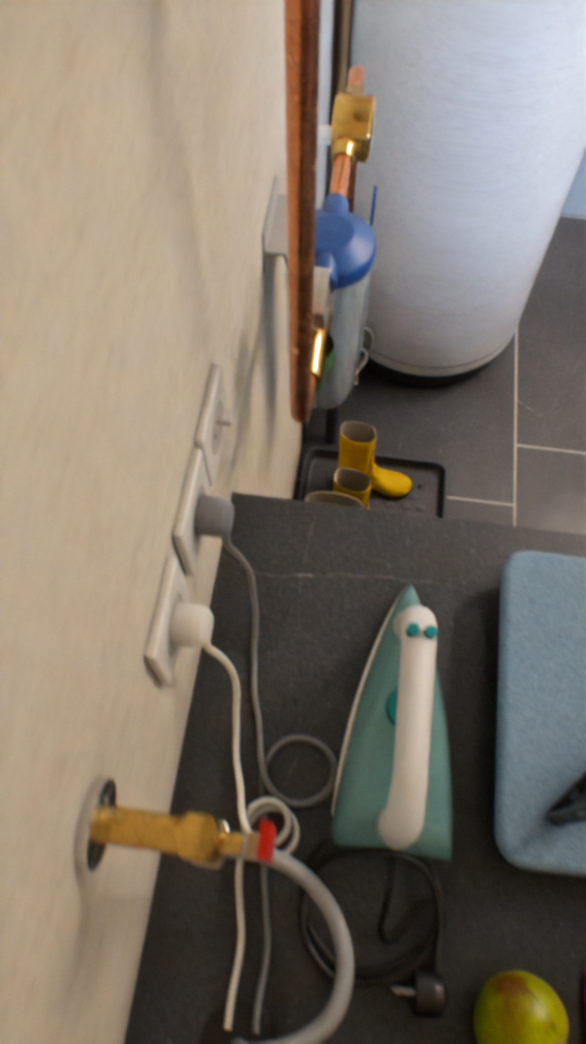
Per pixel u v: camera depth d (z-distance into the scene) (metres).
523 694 0.740
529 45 1.220
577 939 0.693
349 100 0.991
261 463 1.154
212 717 0.777
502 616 0.781
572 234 2.352
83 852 0.444
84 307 0.357
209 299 0.634
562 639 0.765
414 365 1.979
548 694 0.741
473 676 0.800
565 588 0.789
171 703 0.684
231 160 0.651
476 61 1.250
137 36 0.382
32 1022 0.408
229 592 0.837
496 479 1.962
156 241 0.460
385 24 1.292
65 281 0.331
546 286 2.256
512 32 1.201
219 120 0.587
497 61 1.244
